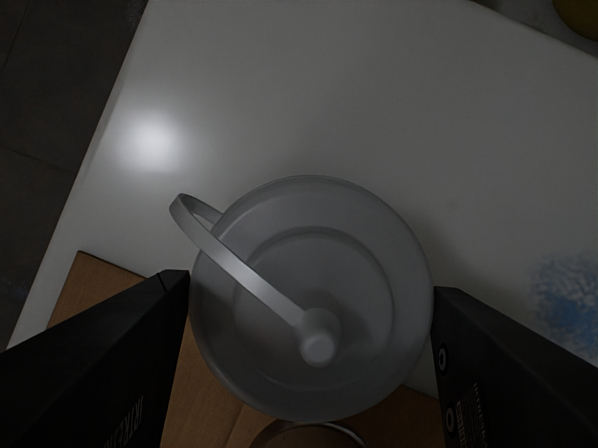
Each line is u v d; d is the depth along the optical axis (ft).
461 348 0.397
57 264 0.979
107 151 0.970
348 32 0.967
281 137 0.975
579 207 0.992
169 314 0.411
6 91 4.127
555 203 0.990
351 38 0.968
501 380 0.320
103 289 0.968
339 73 0.971
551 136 0.984
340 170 0.980
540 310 1.000
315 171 0.979
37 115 4.141
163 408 0.412
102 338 0.291
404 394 0.988
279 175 0.978
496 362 0.330
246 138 0.974
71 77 4.131
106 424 0.279
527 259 0.995
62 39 4.115
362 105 0.975
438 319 0.462
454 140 0.981
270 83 0.969
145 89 0.966
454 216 0.988
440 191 0.985
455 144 0.981
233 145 0.974
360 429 0.990
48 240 4.192
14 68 4.120
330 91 0.972
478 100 0.978
